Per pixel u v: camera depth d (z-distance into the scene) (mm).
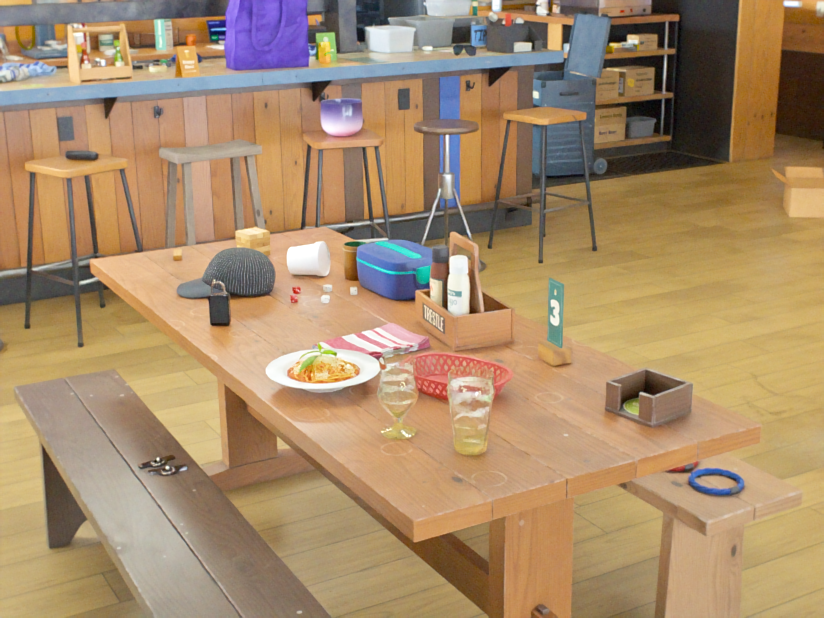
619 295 5828
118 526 2652
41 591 3259
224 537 2597
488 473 2189
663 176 8622
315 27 8996
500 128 6970
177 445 3070
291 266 3442
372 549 3457
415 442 2327
